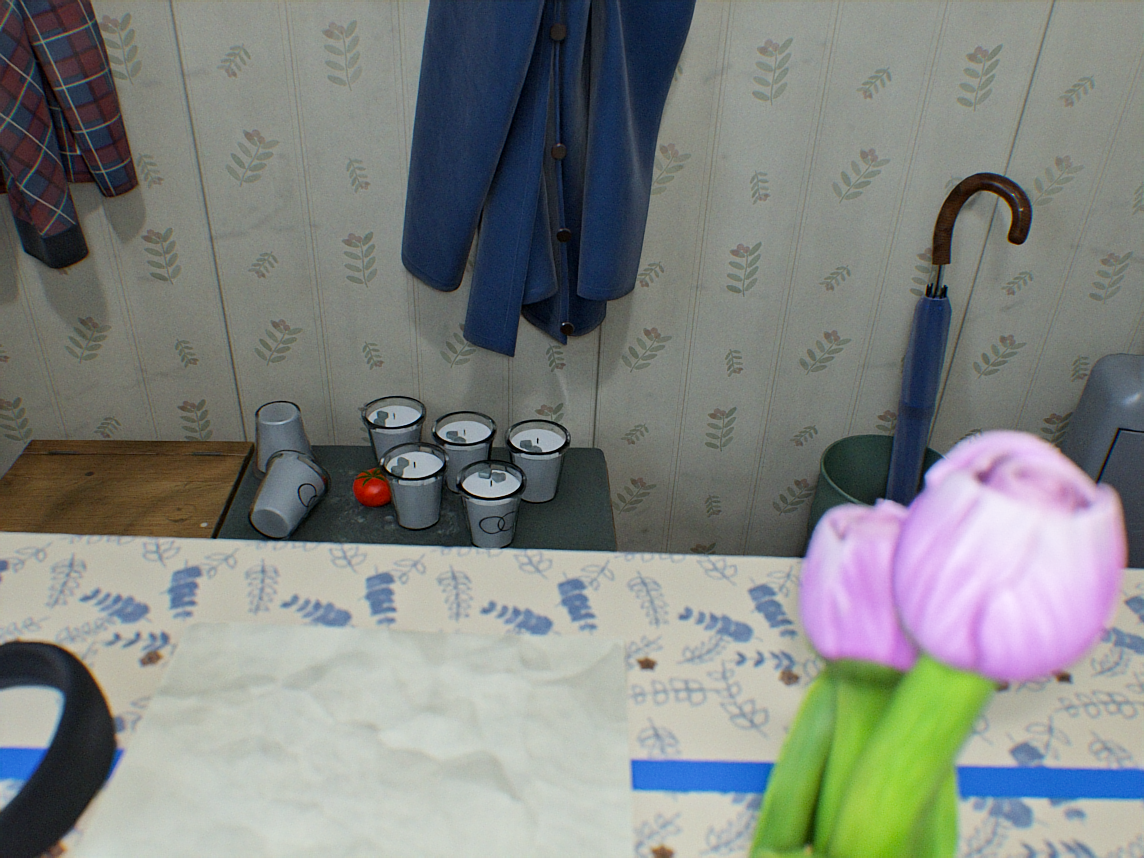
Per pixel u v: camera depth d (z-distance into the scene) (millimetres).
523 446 1287
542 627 655
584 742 573
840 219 1303
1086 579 286
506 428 1461
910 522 319
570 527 1283
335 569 698
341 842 511
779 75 1198
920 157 1261
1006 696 618
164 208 1256
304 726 575
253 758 554
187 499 1310
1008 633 293
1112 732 596
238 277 1312
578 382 1423
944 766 353
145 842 507
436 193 1134
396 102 1196
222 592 673
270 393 1412
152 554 704
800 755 437
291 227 1277
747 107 1217
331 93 1187
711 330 1386
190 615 652
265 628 642
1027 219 1226
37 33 1052
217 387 1403
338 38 1153
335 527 1264
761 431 1483
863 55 1189
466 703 595
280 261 1302
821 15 1162
